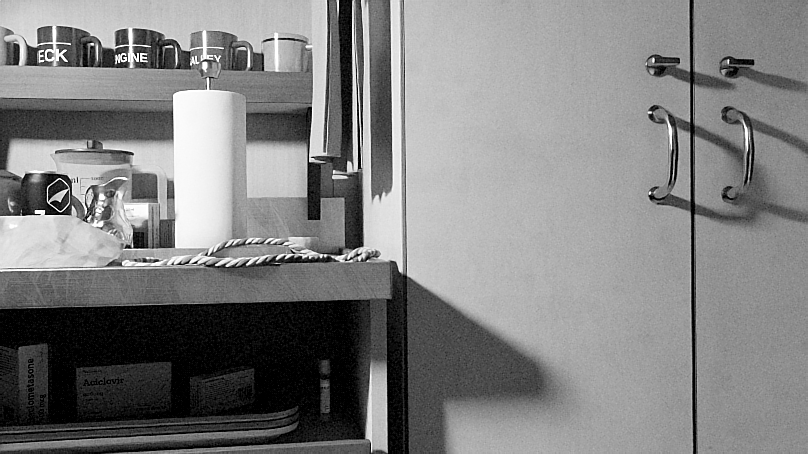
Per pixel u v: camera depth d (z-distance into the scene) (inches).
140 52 47.90
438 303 34.11
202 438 32.95
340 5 39.52
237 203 42.11
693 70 35.95
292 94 47.97
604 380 35.34
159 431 32.66
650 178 35.64
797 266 36.82
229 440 33.76
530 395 34.80
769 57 36.54
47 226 33.50
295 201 52.38
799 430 36.88
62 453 32.84
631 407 35.55
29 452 32.52
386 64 38.76
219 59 48.71
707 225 36.09
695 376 36.06
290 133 53.24
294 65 49.48
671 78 35.77
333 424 37.77
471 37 34.29
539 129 34.80
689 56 35.91
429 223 34.03
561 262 34.99
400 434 35.46
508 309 34.62
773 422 36.66
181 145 41.53
